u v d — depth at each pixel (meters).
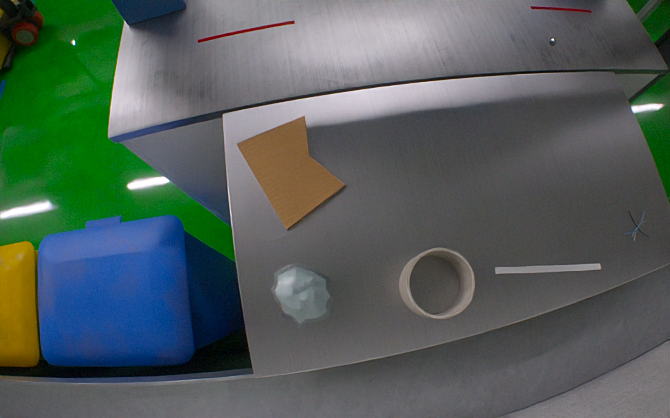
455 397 0.490
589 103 0.513
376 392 0.494
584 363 0.498
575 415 0.393
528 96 0.512
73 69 1.547
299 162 0.471
